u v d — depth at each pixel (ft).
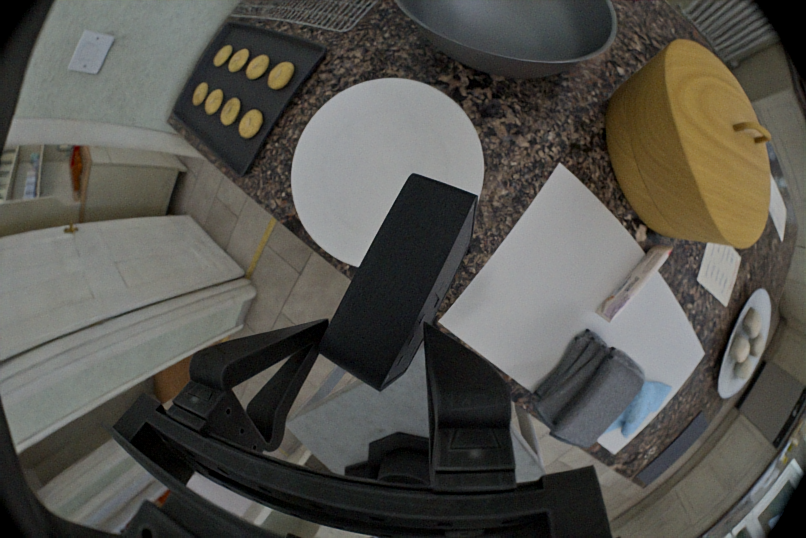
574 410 0.798
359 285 0.418
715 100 0.233
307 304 4.834
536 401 1.147
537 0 0.658
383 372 0.380
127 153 3.538
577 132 0.870
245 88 1.185
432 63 0.957
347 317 0.412
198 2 0.825
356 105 1.025
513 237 1.039
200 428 0.187
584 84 0.798
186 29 0.953
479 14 0.827
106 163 2.780
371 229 1.154
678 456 0.905
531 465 1.440
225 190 4.856
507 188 1.008
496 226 1.051
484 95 0.941
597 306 0.991
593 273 0.972
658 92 0.395
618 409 0.732
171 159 4.785
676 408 0.908
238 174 1.227
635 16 0.528
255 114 1.165
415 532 0.165
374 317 0.401
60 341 1.296
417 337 0.510
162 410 0.204
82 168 2.348
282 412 0.333
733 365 0.685
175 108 1.287
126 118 1.063
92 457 1.934
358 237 1.151
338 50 1.032
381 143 1.068
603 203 0.904
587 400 0.766
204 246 4.757
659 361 0.924
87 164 2.318
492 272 1.089
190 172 5.065
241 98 1.204
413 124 1.019
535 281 1.049
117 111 0.944
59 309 1.414
